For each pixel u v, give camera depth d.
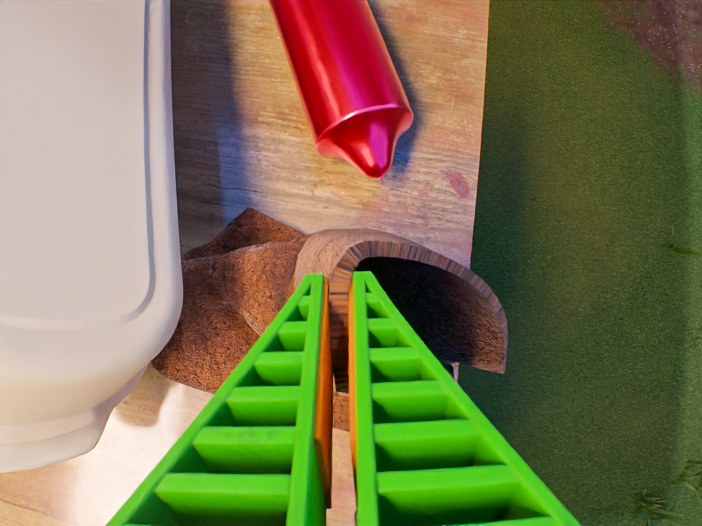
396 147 0.307
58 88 0.174
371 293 0.097
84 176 0.174
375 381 0.084
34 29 0.171
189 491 0.060
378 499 0.061
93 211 0.173
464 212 0.301
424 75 0.320
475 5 0.336
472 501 0.062
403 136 0.309
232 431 0.069
